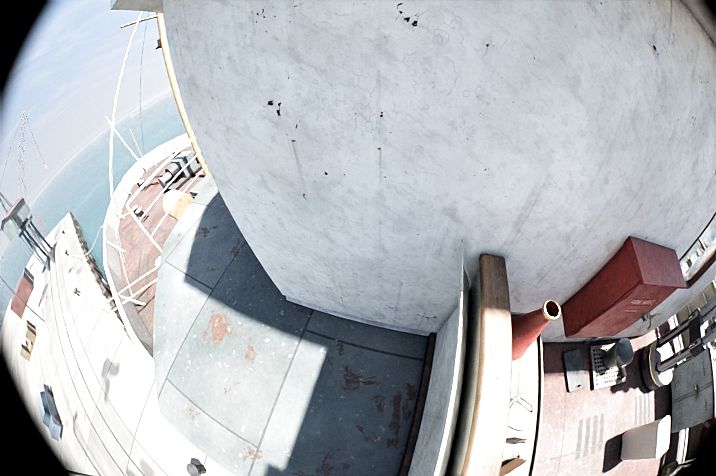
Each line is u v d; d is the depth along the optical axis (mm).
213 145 846
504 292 759
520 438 471
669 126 249
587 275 822
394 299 1399
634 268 526
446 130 597
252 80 597
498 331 653
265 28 462
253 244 1392
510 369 551
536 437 486
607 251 684
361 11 408
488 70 443
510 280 992
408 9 384
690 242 389
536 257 840
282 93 620
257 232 1262
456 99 525
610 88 320
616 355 1002
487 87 476
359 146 707
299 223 1080
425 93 537
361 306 1616
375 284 1315
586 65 319
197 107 706
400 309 1491
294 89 605
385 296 1398
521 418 573
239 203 1104
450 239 899
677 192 342
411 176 740
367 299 1498
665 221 444
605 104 358
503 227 782
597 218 607
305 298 1827
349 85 568
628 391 823
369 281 1306
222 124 752
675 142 258
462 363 718
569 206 625
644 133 330
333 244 1129
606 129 402
